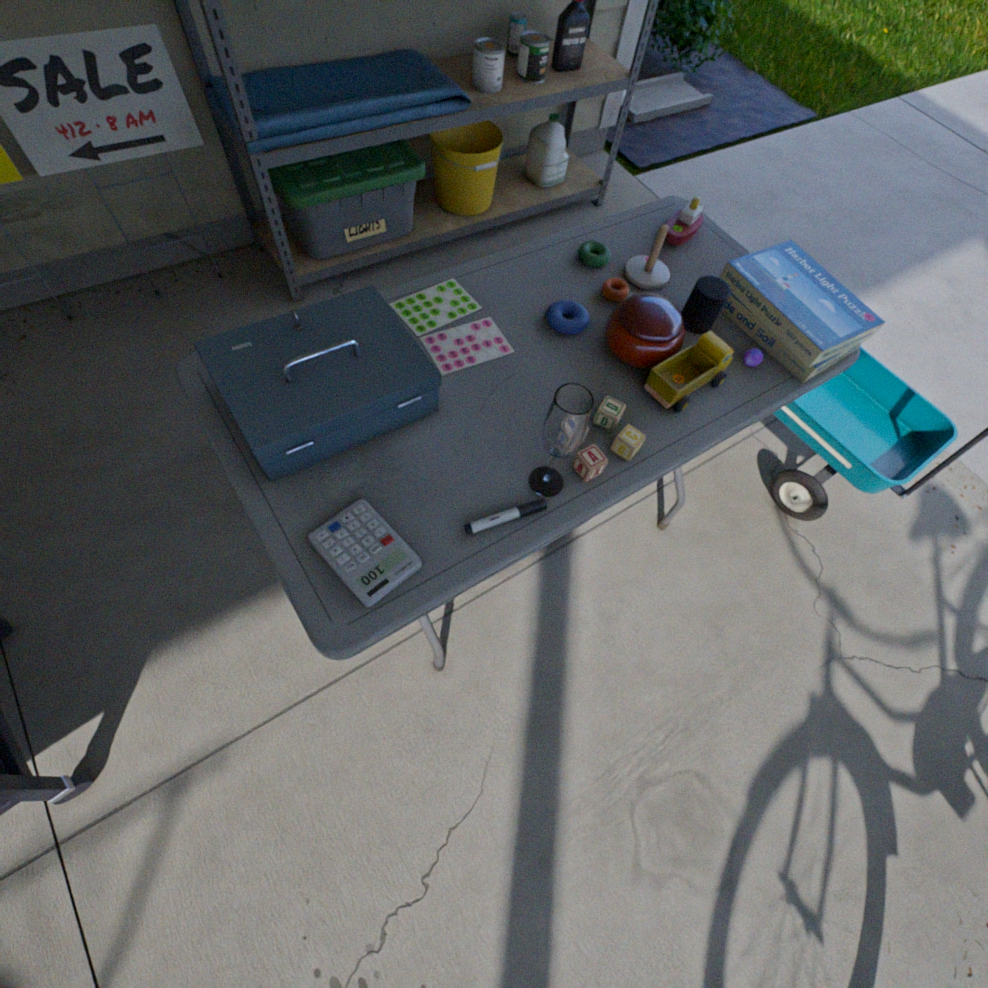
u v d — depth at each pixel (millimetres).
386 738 1341
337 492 830
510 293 1090
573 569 1621
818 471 1735
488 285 1094
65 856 1157
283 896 1169
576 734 1399
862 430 1700
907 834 1381
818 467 1927
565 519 856
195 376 901
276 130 1532
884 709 1531
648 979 1177
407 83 1789
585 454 872
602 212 2502
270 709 1341
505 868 1242
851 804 1399
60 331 1809
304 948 1133
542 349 1027
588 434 943
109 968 1082
